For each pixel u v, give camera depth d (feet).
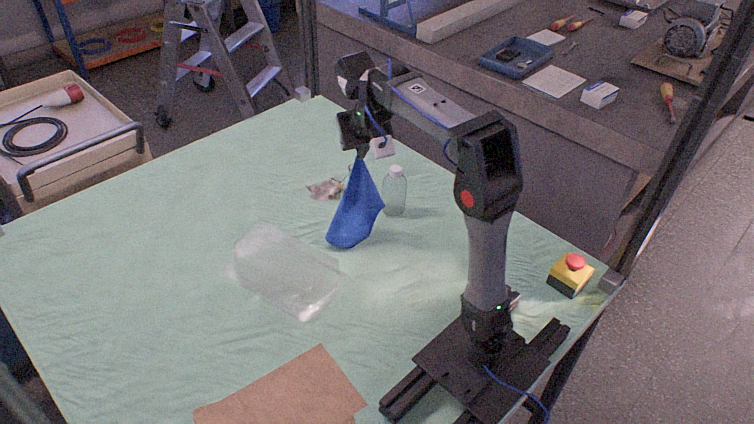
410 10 6.766
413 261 4.042
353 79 3.000
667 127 5.473
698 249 8.101
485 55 6.400
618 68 6.413
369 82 2.918
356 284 3.858
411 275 3.938
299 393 3.209
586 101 5.756
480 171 2.372
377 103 2.955
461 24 7.004
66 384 3.214
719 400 6.257
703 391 6.337
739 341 6.881
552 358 3.451
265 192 4.583
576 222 6.372
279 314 3.642
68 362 3.324
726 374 6.517
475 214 2.501
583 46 6.837
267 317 3.621
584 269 3.796
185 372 3.297
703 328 7.016
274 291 3.788
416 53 6.809
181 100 10.814
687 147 3.090
